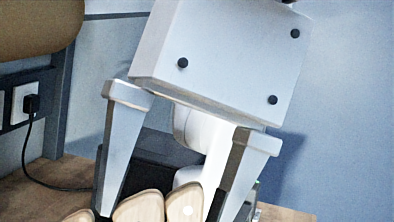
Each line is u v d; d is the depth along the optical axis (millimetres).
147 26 304
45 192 1025
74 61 1281
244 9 277
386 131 2346
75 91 1326
